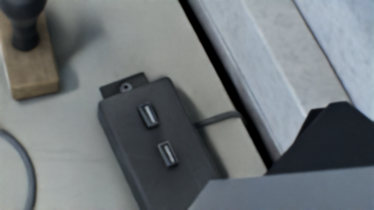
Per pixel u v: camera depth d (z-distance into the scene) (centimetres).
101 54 52.0
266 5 42.8
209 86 51.9
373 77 38.5
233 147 50.3
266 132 52.8
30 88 48.7
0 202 47.2
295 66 41.4
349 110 7.3
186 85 51.7
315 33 42.3
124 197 48.2
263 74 43.2
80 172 48.6
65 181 48.2
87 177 48.5
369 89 39.2
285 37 42.1
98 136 49.6
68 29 52.5
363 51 38.6
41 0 45.1
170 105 48.8
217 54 56.1
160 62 52.2
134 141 47.6
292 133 42.4
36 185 47.9
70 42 52.1
